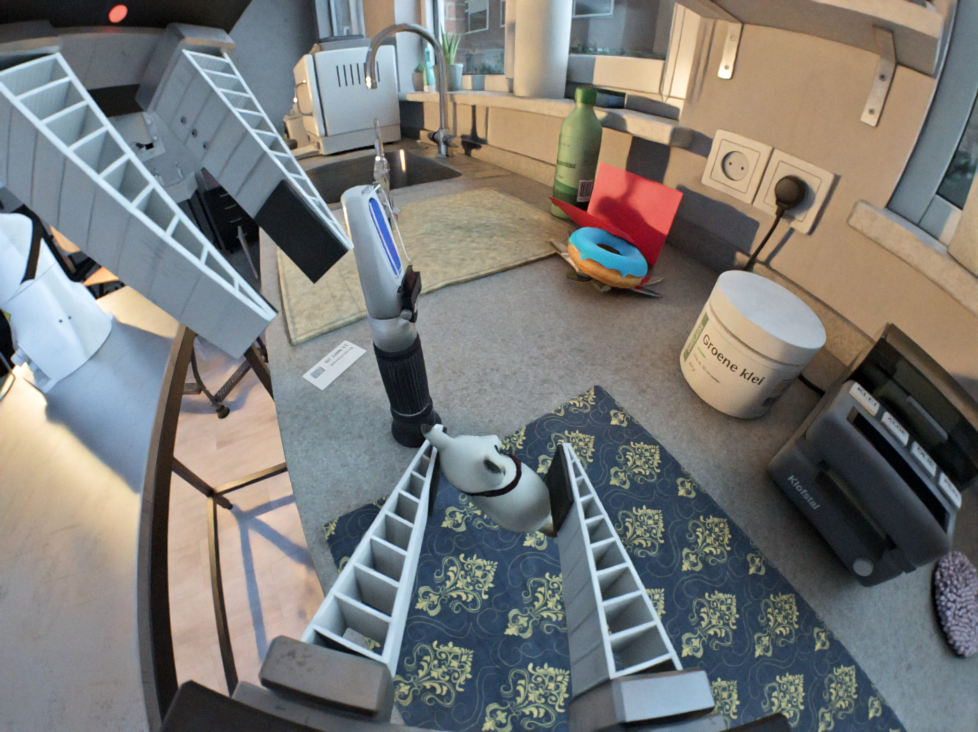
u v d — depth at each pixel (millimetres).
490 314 339
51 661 98
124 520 194
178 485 1070
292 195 89
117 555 173
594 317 338
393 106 945
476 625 155
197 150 81
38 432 240
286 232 97
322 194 935
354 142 970
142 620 150
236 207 2257
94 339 341
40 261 243
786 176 289
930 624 95
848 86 177
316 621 63
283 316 343
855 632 117
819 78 199
